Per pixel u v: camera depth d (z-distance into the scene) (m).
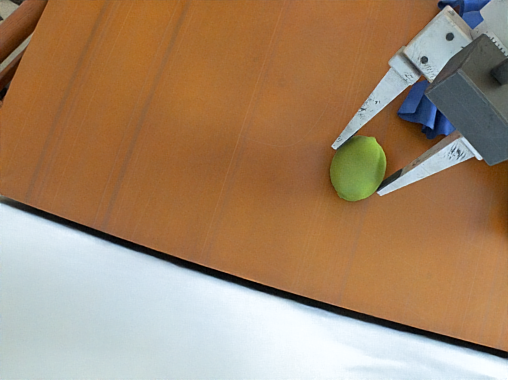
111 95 0.436
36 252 0.237
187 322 0.198
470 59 0.196
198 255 0.411
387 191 0.379
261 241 0.414
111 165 0.425
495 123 0.197
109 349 0.127
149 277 0.291
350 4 0.455
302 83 0.439
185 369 0.133
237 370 0.148
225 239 0.414
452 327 0.401
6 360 0.094
